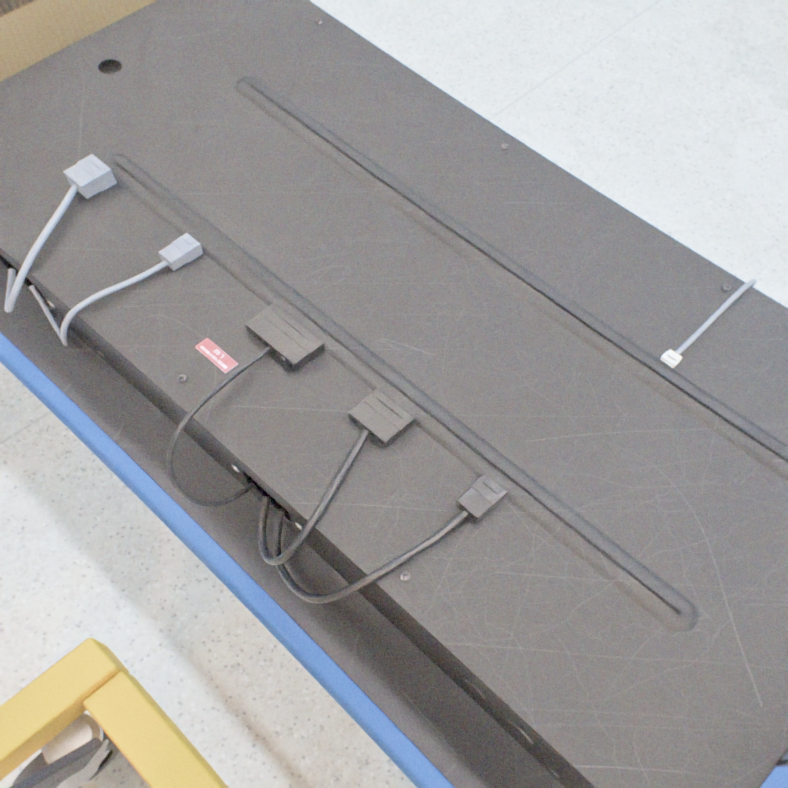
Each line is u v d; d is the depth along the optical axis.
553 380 0.732
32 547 0.954
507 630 0.629
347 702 0.707
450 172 0.844
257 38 0.928
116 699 0.726
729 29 1.379
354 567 0.666
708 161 1.249
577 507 0.676
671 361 0.734
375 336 0.751
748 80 1.326
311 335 0.732
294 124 0.867
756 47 1.360
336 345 0.742
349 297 0.770
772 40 1.367
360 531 0.663
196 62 0.909
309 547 0.763
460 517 0.660
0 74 0.969
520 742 0.677
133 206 0.815
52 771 0.680
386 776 0.850
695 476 0.691
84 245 0.792
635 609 0.638
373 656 0.718
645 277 0.786
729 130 1.278
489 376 0.733
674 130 1.277
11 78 0.890
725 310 0.770
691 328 0.760
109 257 0.786
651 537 0.666
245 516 0.776
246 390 0.722
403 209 0.819
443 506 0.674
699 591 0.646
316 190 0.830
